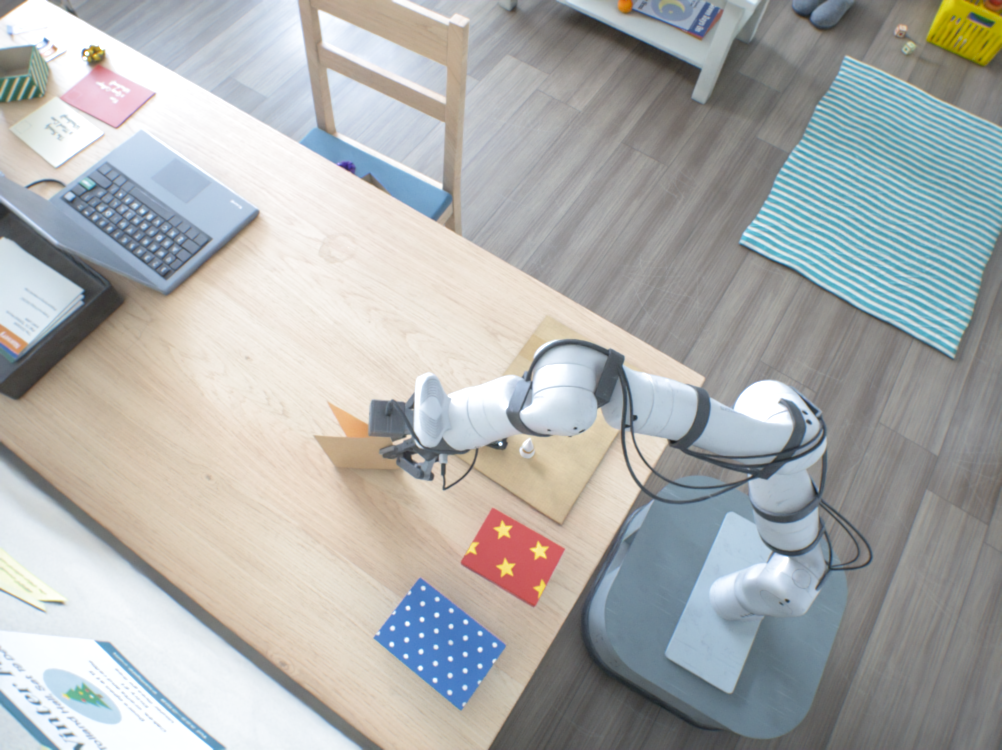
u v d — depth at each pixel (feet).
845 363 6.420
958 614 5.460
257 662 3.012
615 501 3.281
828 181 7.358
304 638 2.955
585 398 2.210
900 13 8.722
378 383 3.490
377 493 3.246
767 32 8.406
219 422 3.362
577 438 3.395
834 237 7.031
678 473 5.877
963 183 7.447
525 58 7.990
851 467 5.972
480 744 2.809
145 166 3.964
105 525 3.120
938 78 8.214
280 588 3.039
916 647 5.334
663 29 7.655
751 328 6.537
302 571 3.076
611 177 7.262
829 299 6.723
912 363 6.454
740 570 4.142
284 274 3.745
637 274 6.743
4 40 4.451
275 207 3.938
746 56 8.192
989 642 5.373
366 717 2.833
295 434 3.353
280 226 3.882
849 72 8.114
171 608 2.834
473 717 2.852
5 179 3.462
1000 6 8.393
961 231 7.149
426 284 3.757
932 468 6.001
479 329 3.651
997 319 6.719
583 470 3.326
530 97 7.717
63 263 3.700
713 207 7.152
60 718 1.283
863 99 7.941
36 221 2.976
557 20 8.308
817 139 7.601
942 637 5.375
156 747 1.464
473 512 3.228
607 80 7.894
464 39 4.095
